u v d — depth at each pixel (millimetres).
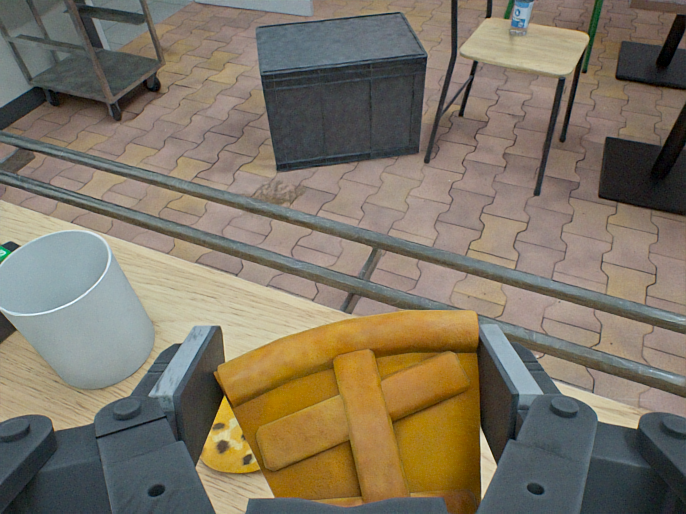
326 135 1960
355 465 119
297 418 123
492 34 1797
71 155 827
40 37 2375
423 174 2002
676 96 2322
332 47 1845
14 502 90
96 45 2654
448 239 1755
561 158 2040
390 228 1802
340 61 1770
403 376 128
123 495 71
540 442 89
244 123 2297
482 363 128
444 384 127
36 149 851
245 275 1676
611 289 1582
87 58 2463
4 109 2311
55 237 376
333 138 1975
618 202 1852
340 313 439
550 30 1802
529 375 112
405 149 2071
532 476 74
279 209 716
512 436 109
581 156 2044
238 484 345
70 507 94
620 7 3003
